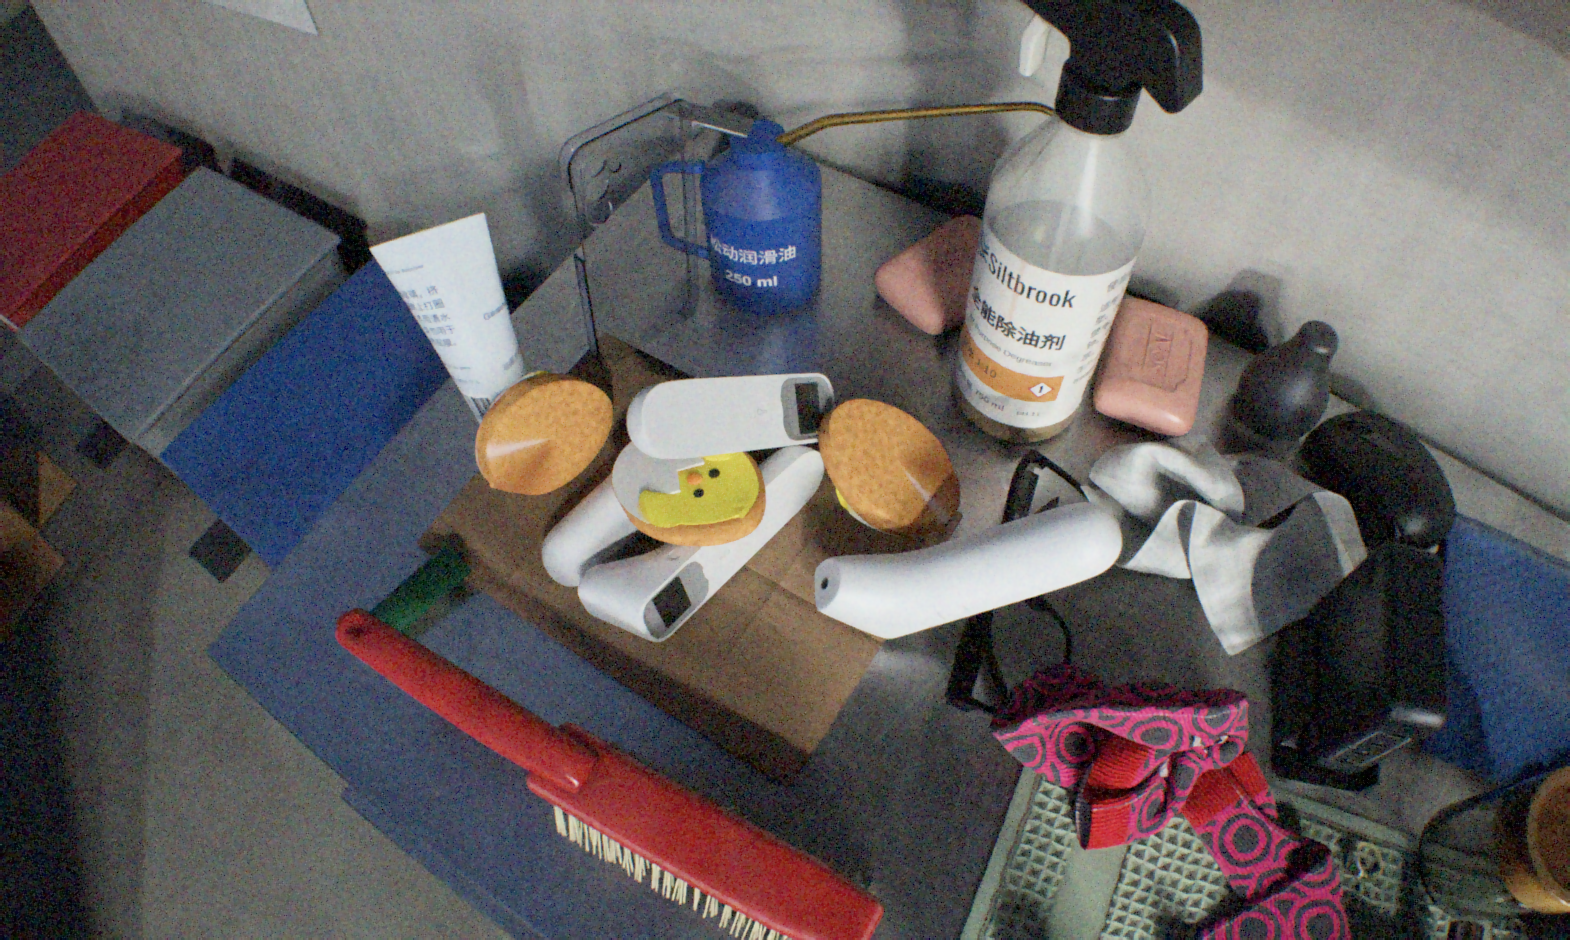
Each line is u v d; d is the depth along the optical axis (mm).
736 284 569
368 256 1353
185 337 1025
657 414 415
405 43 847
